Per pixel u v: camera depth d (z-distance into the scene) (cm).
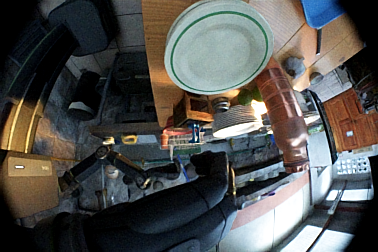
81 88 87.8
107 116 123.9
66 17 25.7
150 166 117.6
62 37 30.9
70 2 19.5
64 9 20.7
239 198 94.0
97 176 100.1
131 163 51.6
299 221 128.5
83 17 31.9
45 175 20.9
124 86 98.5
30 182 13.6
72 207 72.9
